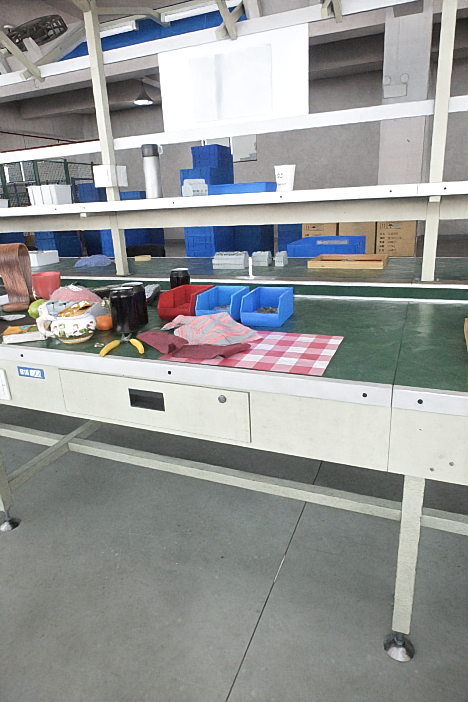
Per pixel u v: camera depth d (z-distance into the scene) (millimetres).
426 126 9262
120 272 2066
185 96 1742
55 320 1088
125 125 12153
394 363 869
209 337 1045
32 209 1888
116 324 1137
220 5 1485
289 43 1544
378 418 800
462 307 1254
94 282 2003
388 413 790
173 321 1193
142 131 12013
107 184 1904
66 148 2022
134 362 955
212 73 1676
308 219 1660
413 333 1046
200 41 1654
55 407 1127
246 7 1690
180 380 922
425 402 738
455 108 1414
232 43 1616
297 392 825
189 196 1731
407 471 809
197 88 1715
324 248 2643
